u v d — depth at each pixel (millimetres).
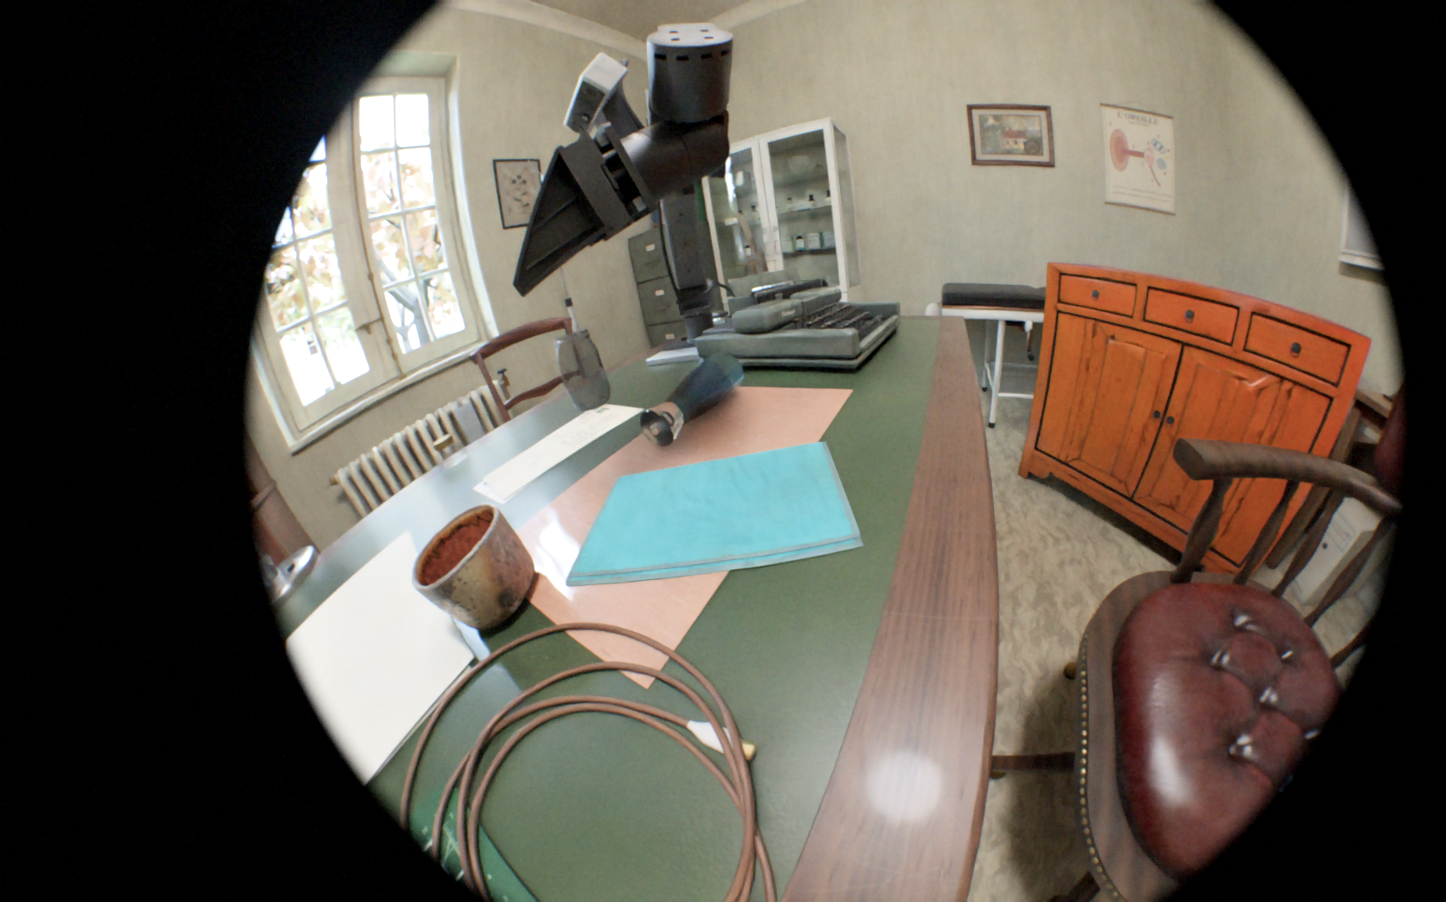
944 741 97
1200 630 257
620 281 2024
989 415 1910
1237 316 525
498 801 58
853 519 216
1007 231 1750
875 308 682
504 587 142
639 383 565
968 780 82
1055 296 985
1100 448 998
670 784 85
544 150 1234
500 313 1289
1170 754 161
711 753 99
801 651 141
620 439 366
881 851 64
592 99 140
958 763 88
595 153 147
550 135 1227
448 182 904
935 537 197
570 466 320
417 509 258
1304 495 367
